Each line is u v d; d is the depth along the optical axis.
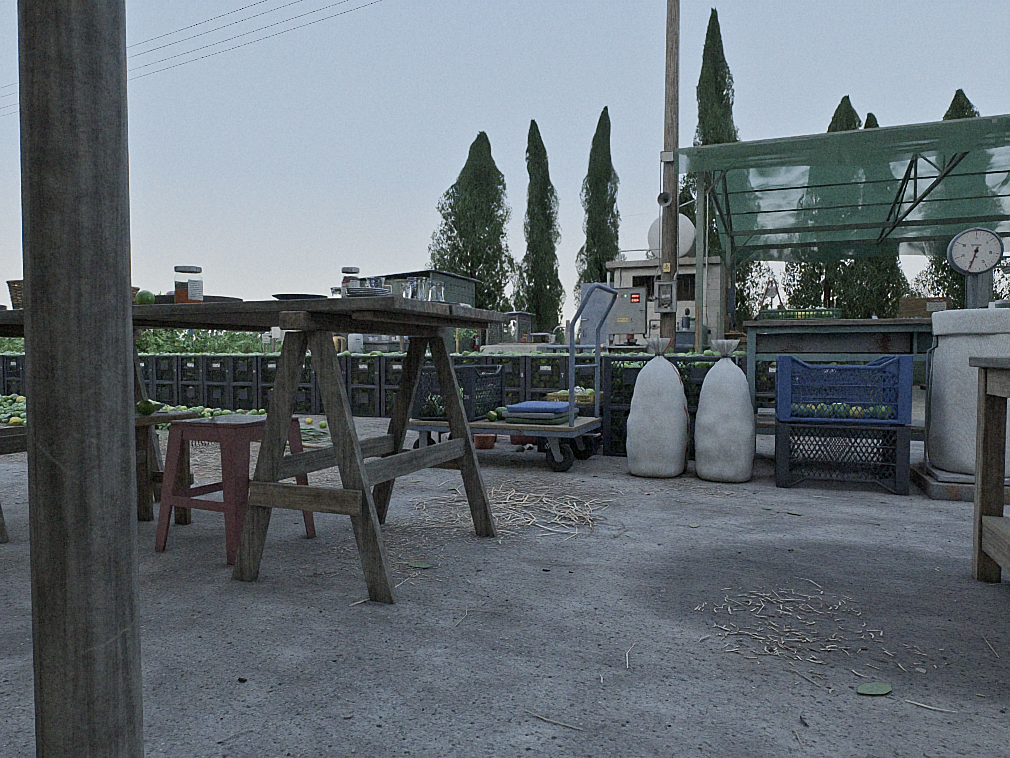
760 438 4.903
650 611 1.602
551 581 1.817
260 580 1.827
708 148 7.796
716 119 17.378
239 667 1.317
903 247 14.209
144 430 2.448
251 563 1.807
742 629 1.498
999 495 1.790
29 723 1.113
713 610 1.609
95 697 0.462
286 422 1.756
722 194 11.588
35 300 0.446
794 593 1.729
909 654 1.371
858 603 1.655
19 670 1.297
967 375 2.833
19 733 1.083
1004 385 1.655
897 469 2.929
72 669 0.454
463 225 20.962
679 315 13.082
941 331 2.926
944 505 2.731
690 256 14.155
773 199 12.661
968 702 1.181
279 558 2.019
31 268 0.446
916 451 4.256
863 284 16.399
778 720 1.124
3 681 1.253
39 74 0.439
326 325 1.740
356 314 1.638
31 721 1.119
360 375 6.616
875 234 13.972
